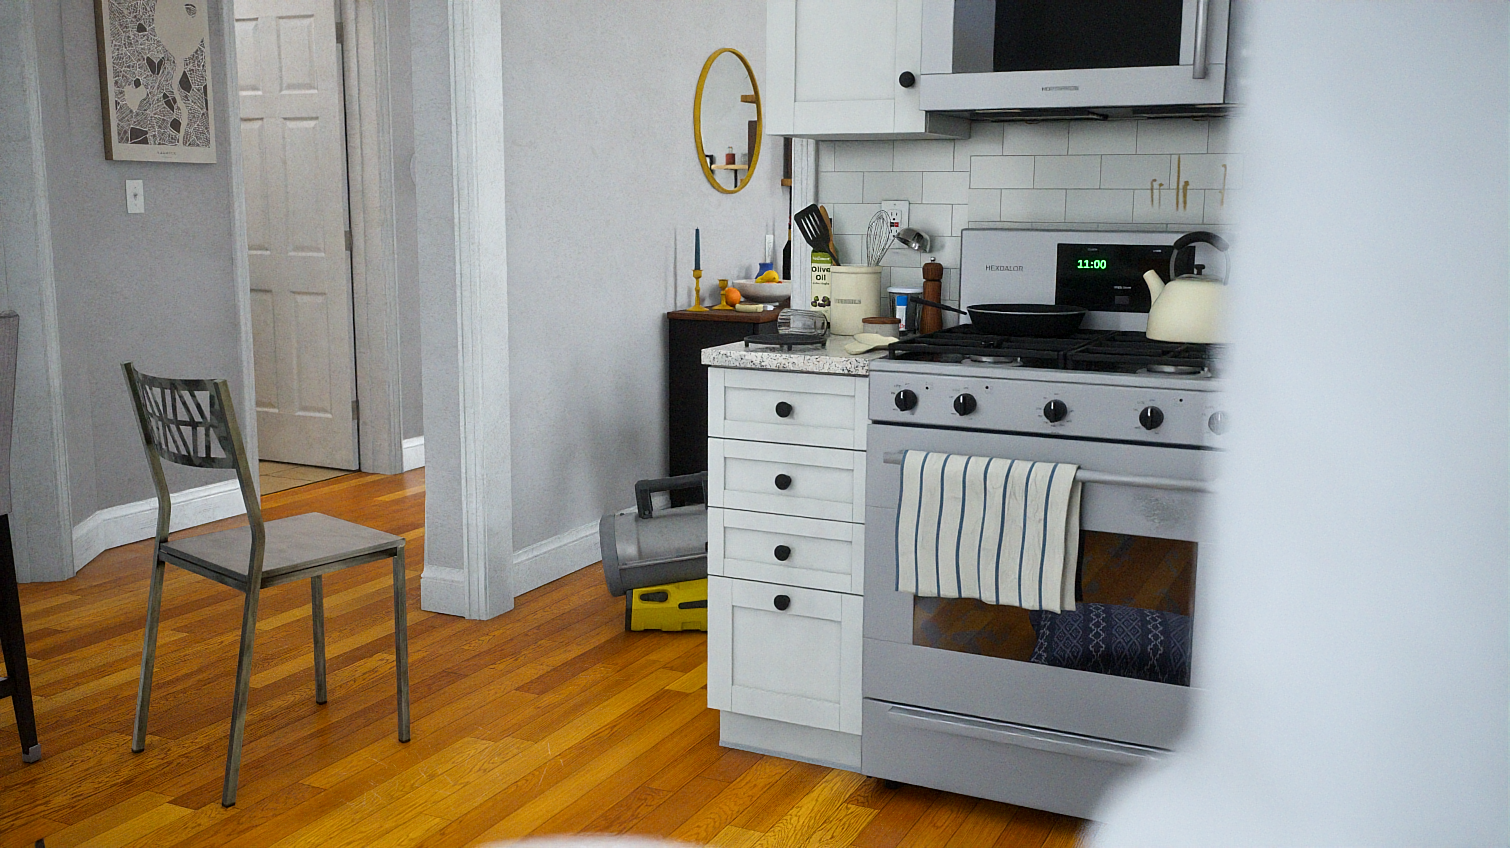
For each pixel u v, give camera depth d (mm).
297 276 6259
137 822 2791
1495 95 204
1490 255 205
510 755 3125
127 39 4798
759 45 5632
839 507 2904
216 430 2805
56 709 3395
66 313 4599
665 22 4944
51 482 4454
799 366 2867
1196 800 257
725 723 3174
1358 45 220
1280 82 237
